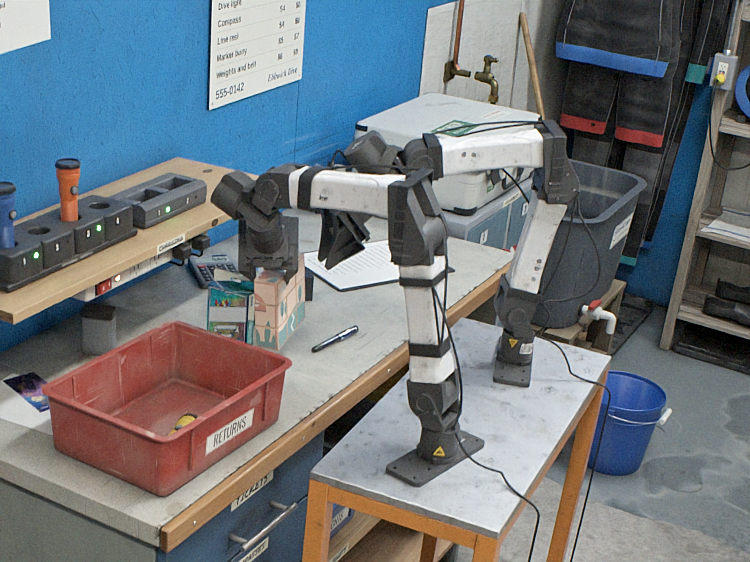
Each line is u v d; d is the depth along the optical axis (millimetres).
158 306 2444
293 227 2036
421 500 1839
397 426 2036
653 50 3759
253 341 2311
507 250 3048
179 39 2376
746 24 4108
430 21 3302
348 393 2138
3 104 2030
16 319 1815
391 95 3257
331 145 3064
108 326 2205
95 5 2133
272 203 1864
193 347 2103
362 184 1774
